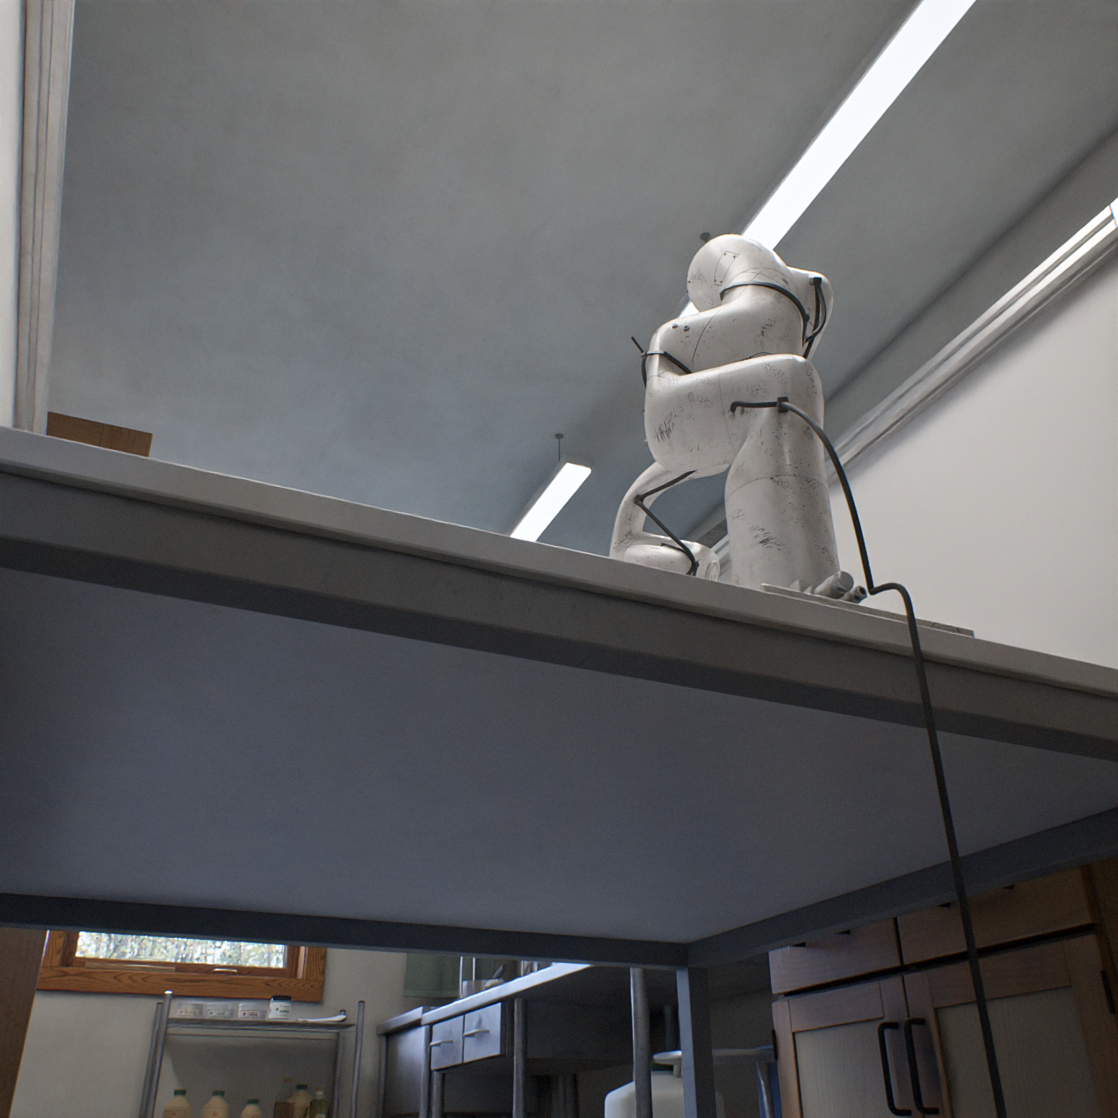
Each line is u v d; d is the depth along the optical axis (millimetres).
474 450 3425
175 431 3326
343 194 2513
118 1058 3927
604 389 3156
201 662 845
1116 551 1337
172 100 2288
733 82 2256
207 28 2142
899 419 1753
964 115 2331
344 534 673
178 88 2262
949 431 1660
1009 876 1330
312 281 2762
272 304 2835
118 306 2838
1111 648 1317
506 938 1835
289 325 2907
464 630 702
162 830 1273
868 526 1798
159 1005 4006
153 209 2550
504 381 3121
